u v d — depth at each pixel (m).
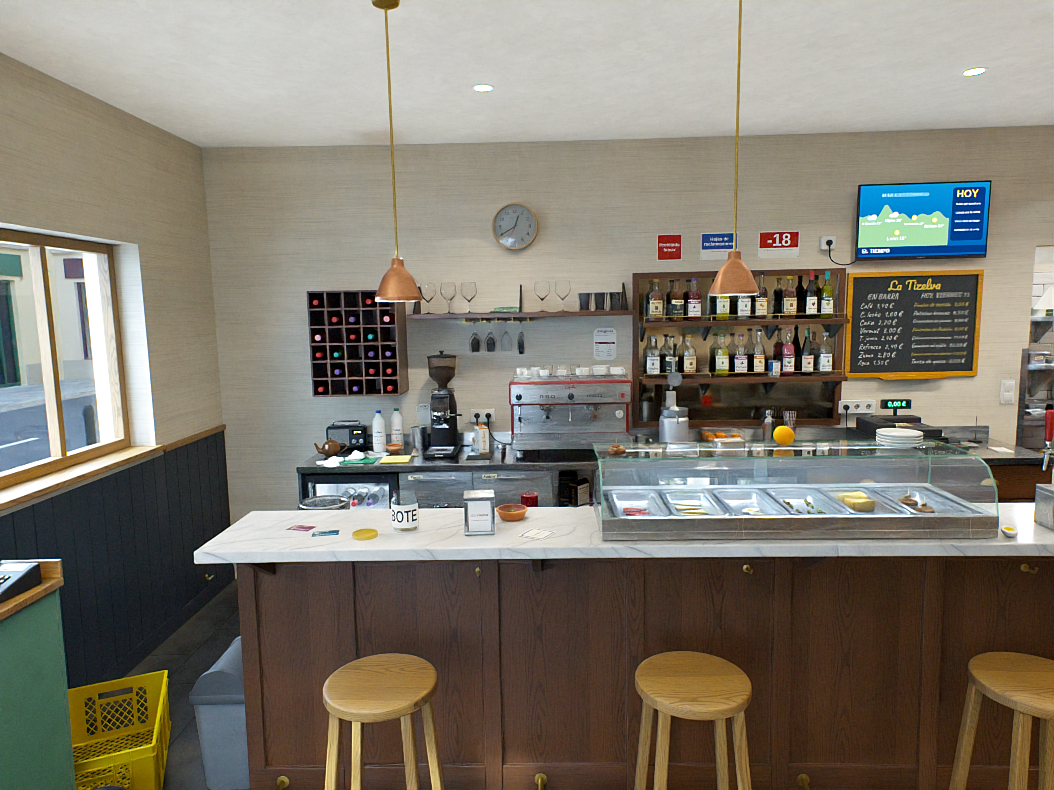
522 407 4.436
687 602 2.452
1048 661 2.156
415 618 2.478
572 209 4.597
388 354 4.413
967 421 4.717
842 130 4.455
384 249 4.651
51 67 3.104
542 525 2.388
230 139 4.388
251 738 2.530
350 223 4.635
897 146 4.513
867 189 4.477
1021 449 4.330
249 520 2.515
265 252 4.668
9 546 2.901
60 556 3.195
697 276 4.601
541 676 2.495
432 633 2.483
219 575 4.714
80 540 3.330
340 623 2.472
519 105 3.740
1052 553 2.149
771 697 2.484
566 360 4.717
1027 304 4.618
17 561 2.335
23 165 3.033
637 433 4.753
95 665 3.434
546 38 2.825
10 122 2.969
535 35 2.792
